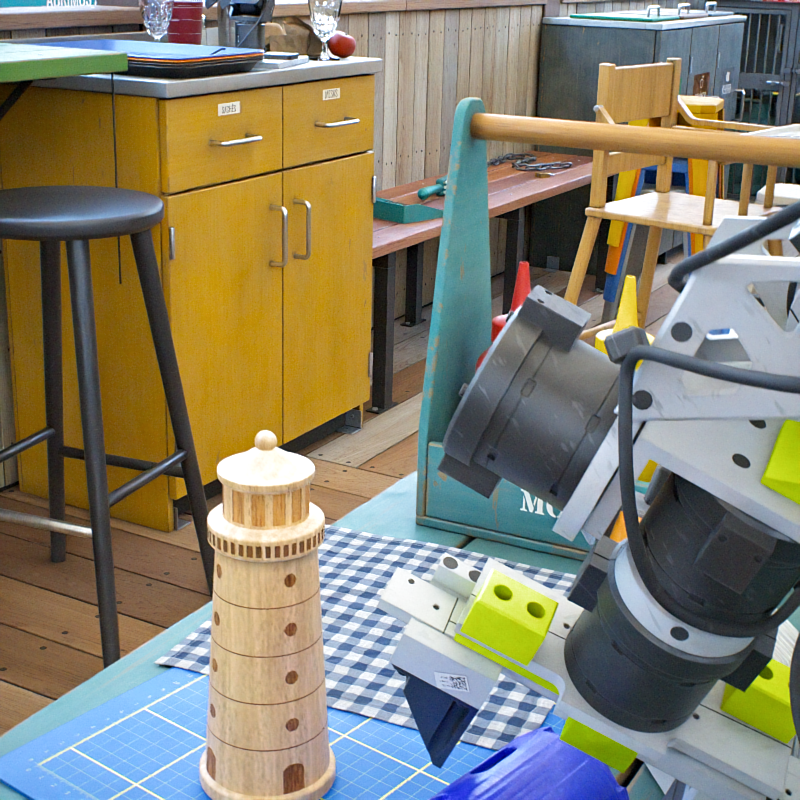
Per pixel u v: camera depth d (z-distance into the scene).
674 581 0.468
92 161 2.575
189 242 2.594
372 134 3.124
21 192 2.237
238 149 2.678
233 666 0.629
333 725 0.720
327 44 3.086
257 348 2.864
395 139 4.145
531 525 0.937
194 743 0.700
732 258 0.413
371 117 3.106
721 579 0.445
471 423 0.463
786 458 0.448
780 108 6.295
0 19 2.648
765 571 0.451
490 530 0.954
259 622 0.620
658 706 0.504
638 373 0.432
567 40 4.853
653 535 0.474
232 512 0.614
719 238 0.481
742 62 6.783
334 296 3.104
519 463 0.467
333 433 3.329
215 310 2.708
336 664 0.779
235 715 0.635
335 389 3.184
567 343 0.467
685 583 0.465
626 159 3.264
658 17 4.813
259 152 2.743
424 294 4.499
